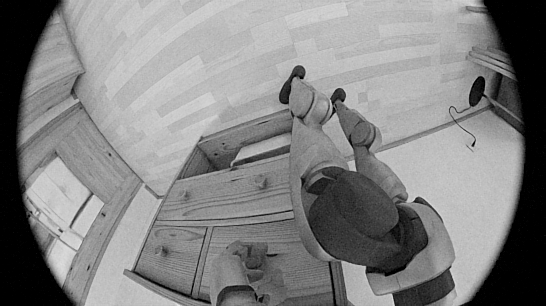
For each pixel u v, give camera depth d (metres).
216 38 0.583
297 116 0.399
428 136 0.783
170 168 1.103
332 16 0.510
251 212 0.365
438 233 0.102
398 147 0.848
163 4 0.456
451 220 0.384
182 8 0.484
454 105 0.666
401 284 0.094
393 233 0.133
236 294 0.111
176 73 0.673
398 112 0.758
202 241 0.335
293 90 0.501
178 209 0.457
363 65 0.628
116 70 0.621
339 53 0.608
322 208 0.158
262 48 0.615
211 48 0.610
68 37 0.377
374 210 0.116
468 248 0.247
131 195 1.079
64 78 0.405
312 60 0.638
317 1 0.477
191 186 0.536
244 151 0.774
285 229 0.300
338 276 0.190
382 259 0.121
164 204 0.504
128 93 0.719
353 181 0.150
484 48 0.346
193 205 0.451
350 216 0.127
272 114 0.793
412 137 0.837
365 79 0.668
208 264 0.278
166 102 0.769
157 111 0.802
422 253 0.094
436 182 0.555
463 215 0.355
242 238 0.314
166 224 0.419
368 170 0.373
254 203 0.384
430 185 0.566
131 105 0.770
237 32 0.571
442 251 0.084
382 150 0.884
